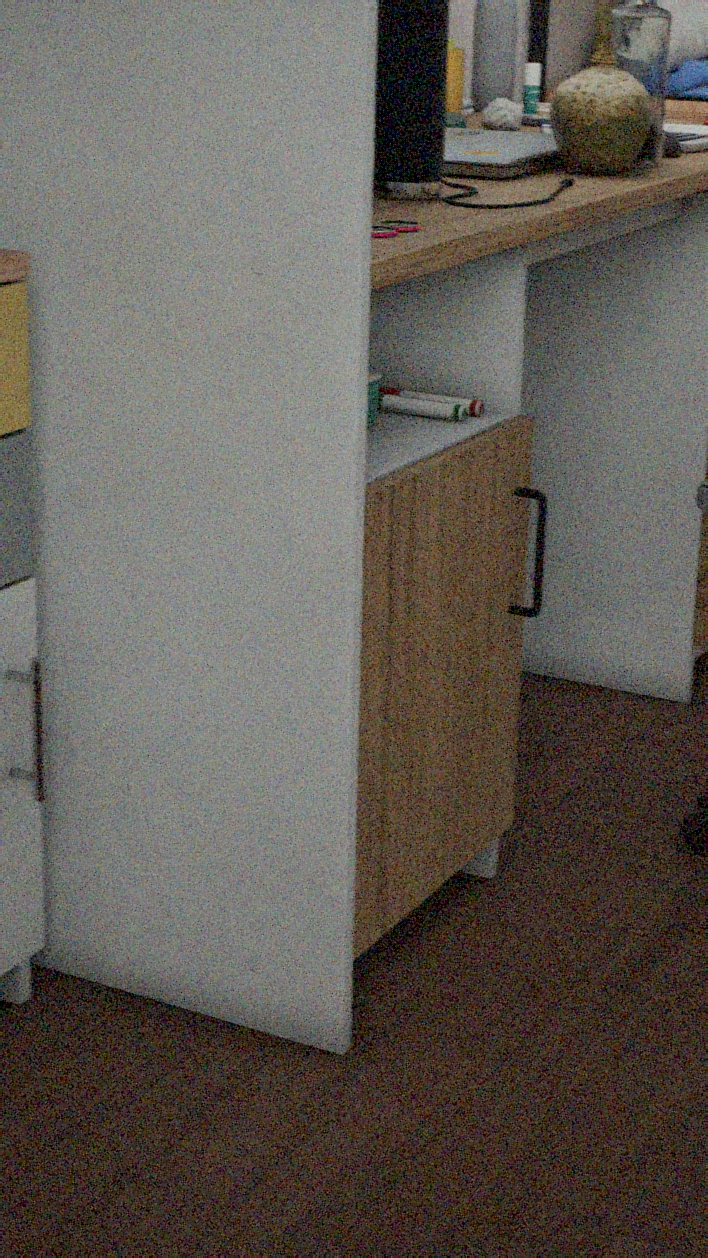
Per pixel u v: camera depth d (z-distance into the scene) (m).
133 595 1.963
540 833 2.490
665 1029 2.058
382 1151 1.844
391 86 2.119
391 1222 1.744
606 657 2.955
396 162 2.139
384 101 2.129
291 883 1.967
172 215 1.829
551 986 2.134
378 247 1.846
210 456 1.879
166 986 2.076
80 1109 1.897
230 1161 1.824
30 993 2.086
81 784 2.057
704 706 2.906
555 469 2.913
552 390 2.883
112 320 1.889
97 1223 1.734
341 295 1.771
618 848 2.455
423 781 2.110
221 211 1.804
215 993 2.049
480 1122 1.891
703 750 2.752
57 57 1.840
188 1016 2.060
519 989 2.127
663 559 2.873
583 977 2.154
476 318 2.187
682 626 2.887
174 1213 1.750
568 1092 1.943
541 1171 1.820
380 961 2.177
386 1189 1.789
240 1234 1.724
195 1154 1.833
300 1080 1.952
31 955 2.040
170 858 2.029
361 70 1.706
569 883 2.363
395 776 2.047
